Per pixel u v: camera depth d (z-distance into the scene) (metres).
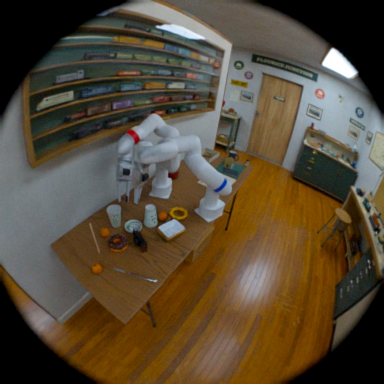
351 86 2.219
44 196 0.697
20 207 0.573
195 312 1.343
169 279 1.580
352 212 2.182
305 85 2.889
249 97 3.719
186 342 1.110
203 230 1.069
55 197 0.764
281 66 2.940
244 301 1.459
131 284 0.732
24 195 0.582
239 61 3.348
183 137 0.827
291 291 1.543
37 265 0.726
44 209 0.716
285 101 3.424
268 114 3.793
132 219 1.060
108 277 0.734
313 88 2.825
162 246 0.937
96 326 1.064
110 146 0.985
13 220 0.544
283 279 1.669
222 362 0.973
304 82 2.870
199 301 1.434
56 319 0.897
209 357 1.010
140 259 0.850
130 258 0.844
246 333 1.195
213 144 2.366
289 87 3.200
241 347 1.086
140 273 0.787
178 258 0.890
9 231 0.526
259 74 3.305
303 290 1.545
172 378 0.828
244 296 1.503
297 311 1.344
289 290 1.554
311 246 2.089
